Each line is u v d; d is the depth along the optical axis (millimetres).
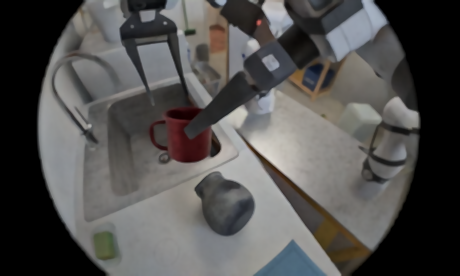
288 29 185
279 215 455
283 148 769
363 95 1879
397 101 432
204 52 2748
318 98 2265
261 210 465
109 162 565
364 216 553
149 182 763
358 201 594
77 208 444
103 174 526
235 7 182
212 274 360
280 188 1091
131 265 360
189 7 2394
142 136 950
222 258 384
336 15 133
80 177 516
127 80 860
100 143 606
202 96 816
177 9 2335
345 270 910
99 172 531
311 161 722
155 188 502
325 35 150
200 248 399
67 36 745
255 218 450
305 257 377
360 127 1393
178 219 446
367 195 589
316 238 961
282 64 175
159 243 402
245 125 866
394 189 612
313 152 754
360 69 1802
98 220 428
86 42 838
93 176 519
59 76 607
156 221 440
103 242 356
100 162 557
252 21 180
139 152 875
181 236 417
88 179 511
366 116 1360
